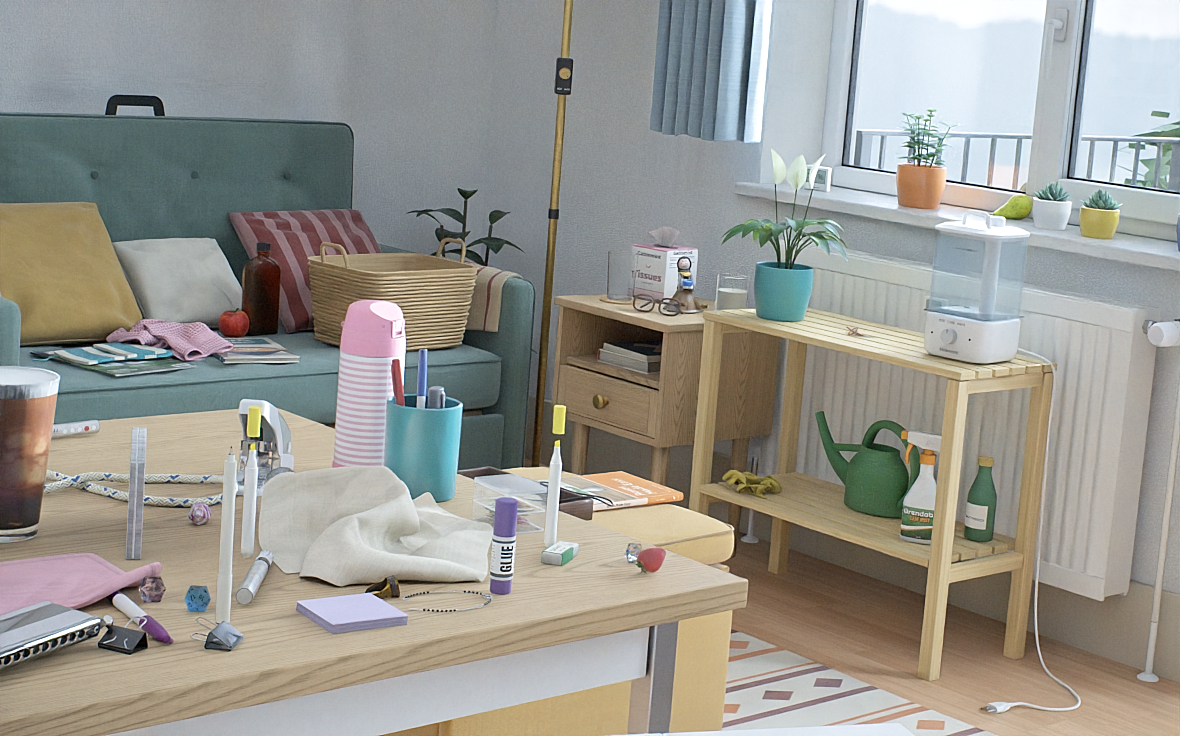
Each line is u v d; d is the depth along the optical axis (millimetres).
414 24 5573
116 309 4555
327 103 5424
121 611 1706
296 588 1815
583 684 1906
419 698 1774
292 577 1847
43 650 1565
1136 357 4133
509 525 1838
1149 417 4239
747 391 4749
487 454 4848
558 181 5138
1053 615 4419
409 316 4690
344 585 1831
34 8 4832
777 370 4837
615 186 5421
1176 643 4197
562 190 5580
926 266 4551
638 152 5350
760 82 4797
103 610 1711
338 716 1717
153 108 4930
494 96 5780
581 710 3230
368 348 2193
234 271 5048
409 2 5550
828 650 4214
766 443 4872
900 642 4309
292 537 1954
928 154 4763
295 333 4868
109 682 1543
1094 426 4188
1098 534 4195
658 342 4869
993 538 4270
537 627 1786
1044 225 4470
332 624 1698
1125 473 4172
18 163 4640
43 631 1571
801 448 4790
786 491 4530
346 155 5245
